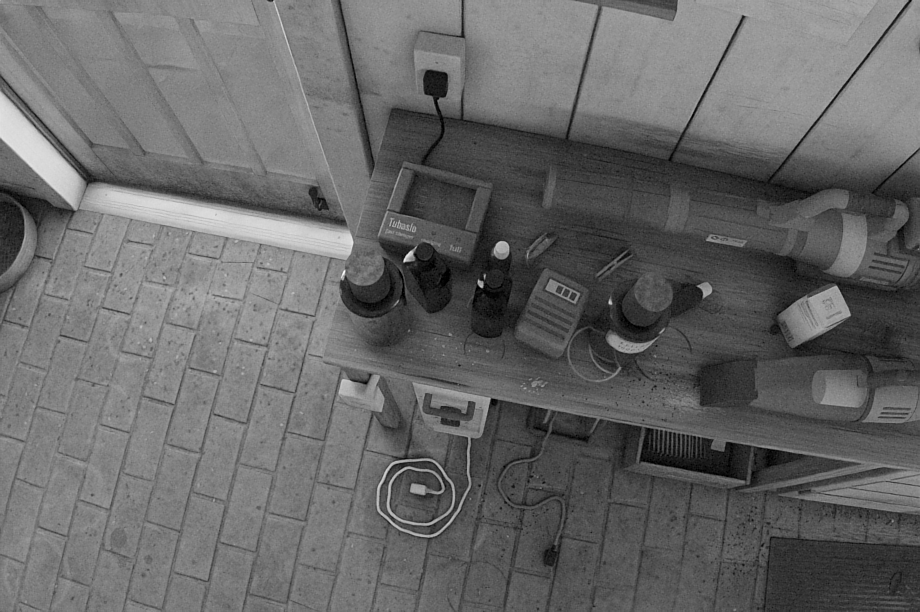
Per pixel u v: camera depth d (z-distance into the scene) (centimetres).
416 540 177.6
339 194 158.3
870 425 108.6
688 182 121.8
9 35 140.3
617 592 174.1
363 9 101.2
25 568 170.9
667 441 183.2
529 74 108.9
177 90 153.3
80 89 159.4
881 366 101.6
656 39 95.0
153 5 121.6
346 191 156.1
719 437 107.9
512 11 95.9
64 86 159.1
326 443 184.9
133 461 181.5
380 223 118.0
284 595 172.1
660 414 108.8
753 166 119.0
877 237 104.5
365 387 131.7
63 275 198.1
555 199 110.5
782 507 181.4
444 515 179.0
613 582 174.9
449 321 112.9
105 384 188.1
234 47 134.1
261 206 204.4
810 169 115.5
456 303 113.9
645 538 178.7
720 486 179.8
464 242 111.8
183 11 122.3
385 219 112.8
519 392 109.6
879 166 109.4
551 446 186.0
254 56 136.1
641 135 118.1
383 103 124.7
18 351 190.2
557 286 106.8
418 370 110.3
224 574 173.1
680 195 108.8
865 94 94.1
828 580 174.3
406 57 110.7
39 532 174.1
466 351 111.4
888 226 101.9
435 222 115.0
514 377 110.3
